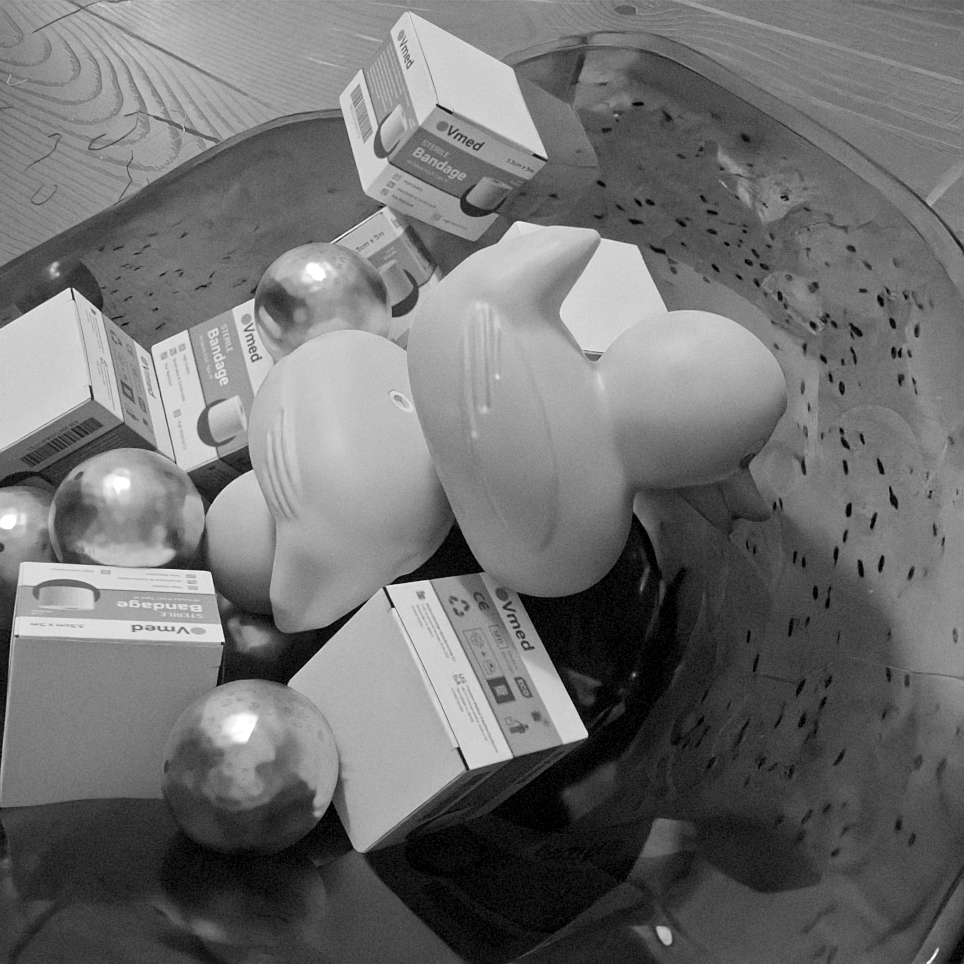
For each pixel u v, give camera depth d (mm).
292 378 369
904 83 658
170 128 844
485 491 323
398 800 327
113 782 351
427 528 359
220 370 448
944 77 653
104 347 429
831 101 665
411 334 334
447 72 451
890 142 630
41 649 332
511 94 476
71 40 977
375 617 330
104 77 920
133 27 962
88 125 878
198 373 450
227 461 441
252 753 316
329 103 809
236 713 321
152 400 444
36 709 338
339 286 408
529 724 328
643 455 334
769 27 728
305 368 372
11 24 1027
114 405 414
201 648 343
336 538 346
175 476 384
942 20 685
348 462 347
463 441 321
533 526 325
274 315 410
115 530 370
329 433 351
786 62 699
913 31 685
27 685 335
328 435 351
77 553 374
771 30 724
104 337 433
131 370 440
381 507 347
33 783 345
